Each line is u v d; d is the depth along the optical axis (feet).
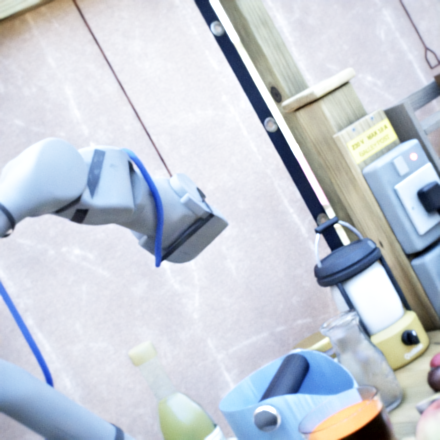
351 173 5.715
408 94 6.533
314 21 6.273
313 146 5.838
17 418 3.345
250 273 5.745
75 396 5.130
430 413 3.875
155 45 5.718
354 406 3.742
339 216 6.028
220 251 5.679
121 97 5.556
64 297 5.197
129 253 5.413
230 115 5.868
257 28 5.844
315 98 5.606
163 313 5.445
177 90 5.732
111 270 5.347
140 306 5.389
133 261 5.416
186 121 5.725
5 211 3.479
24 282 5.110
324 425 3.717
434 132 6.581
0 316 5.020
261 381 4.720
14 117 5.241
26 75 5.313
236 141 5.856
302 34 6.212
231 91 5.900
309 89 5.705
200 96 5.797
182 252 4.375
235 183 5.803
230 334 5.615
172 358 5.423
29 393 3.324
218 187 5.746
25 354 5.046
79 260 5.272
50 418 3.362
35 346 3.548
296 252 5.915
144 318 5.388
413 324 5.399
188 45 5.819
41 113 5.316
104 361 5.238
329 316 5.946
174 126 5.682
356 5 6.459
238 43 22.505
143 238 4.233
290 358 4.630
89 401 5.160
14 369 3.347
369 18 6.493
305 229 5.972
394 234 5.631
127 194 3.822
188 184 4.334
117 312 5.321
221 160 5.787
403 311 5.487
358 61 6.384
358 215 5.831
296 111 5.808
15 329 5.044
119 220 3.899
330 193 5.993
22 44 5.331
